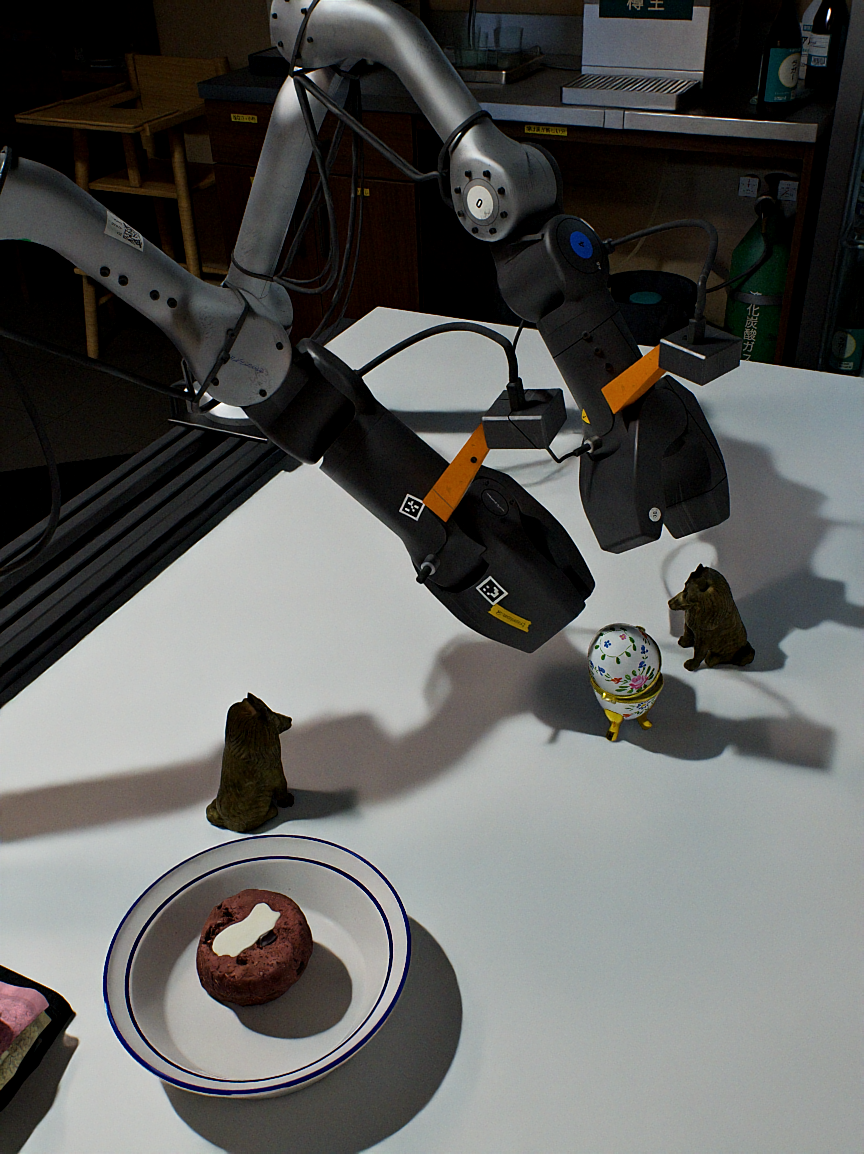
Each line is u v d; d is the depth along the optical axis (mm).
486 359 1471
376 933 685
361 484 790
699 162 2820
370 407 789
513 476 1211
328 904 718
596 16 2358
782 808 801
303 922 662
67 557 1081
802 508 1136
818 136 2151
